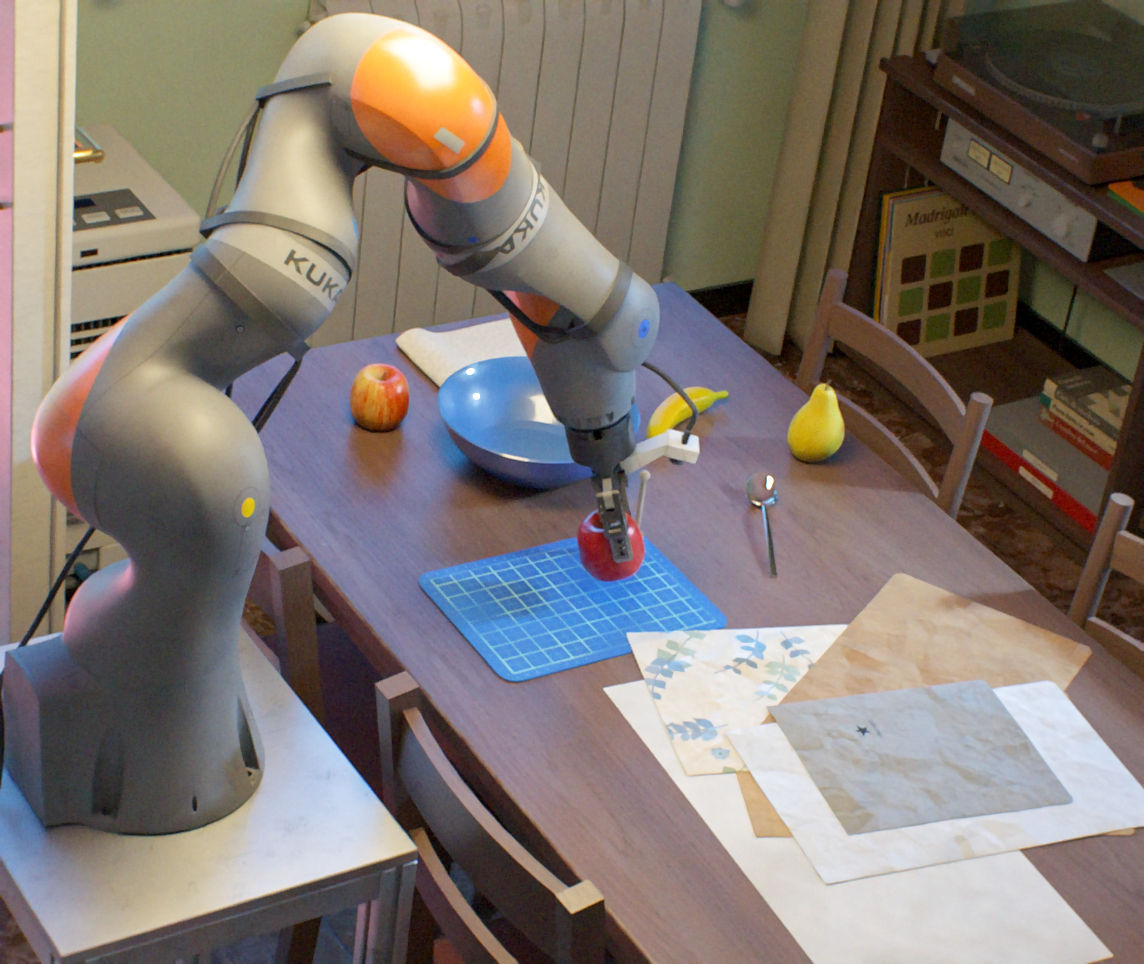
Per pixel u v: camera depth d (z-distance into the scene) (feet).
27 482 11.057
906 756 9.549
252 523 8.331
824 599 10.357
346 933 12.108
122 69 14.181
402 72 8.354
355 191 14.859
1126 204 14.396
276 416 11.022
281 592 9.545
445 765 8.780
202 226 8.528
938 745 9.624
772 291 16.494
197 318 8.347
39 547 11.263
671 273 16.991
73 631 8.651
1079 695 10.015
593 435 9.718
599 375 9.514
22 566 11.267
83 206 12.919
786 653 10.019
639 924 8.671
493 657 9.785
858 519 10.867
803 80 15.810
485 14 14.707
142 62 14.222
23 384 10.797
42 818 8.720
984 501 15.841
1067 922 8.919
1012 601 10.494
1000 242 16.677
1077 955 8.786
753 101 16.597
